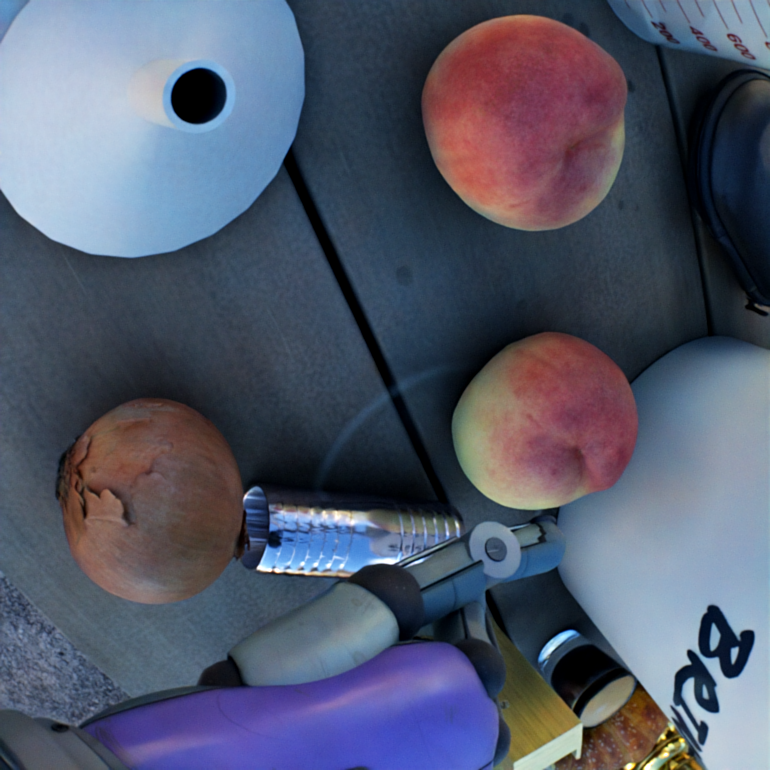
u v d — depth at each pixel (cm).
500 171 23.4
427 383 33.5
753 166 31.7
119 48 17.3
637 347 39.1
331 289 29.4
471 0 26.9
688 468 33.5
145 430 22.8
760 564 27.8
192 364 27.9
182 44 17.9
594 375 29.3
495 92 22.2
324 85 25.8
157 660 32.8
